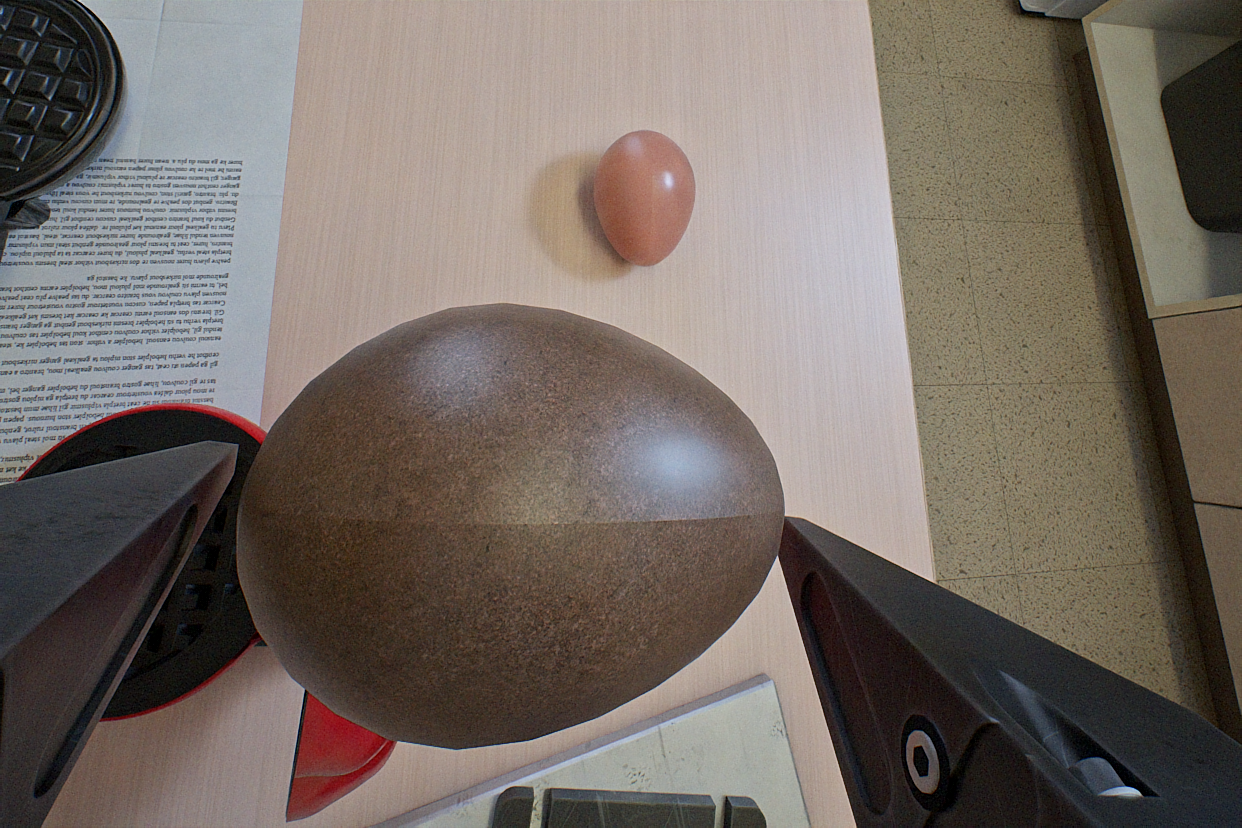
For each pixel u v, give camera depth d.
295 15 0.421
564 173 0.429
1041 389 1.265
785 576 0.113
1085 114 1.474
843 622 0.096
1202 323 1.105
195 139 0.389
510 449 0.083
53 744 0.064
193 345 0.359
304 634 0.080
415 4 0.440
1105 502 1.228
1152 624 1.181
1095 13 1.335
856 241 0.458
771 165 0.461
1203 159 1.231
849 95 0.490
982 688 0.076
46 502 0.073
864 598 0.093
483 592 0.077
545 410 0.087
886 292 0.452
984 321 1.281
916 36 1.439
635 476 0.086
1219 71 1.204
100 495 0.077
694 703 0.356
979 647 0.085
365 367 0.092
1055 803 0.061
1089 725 0.073
